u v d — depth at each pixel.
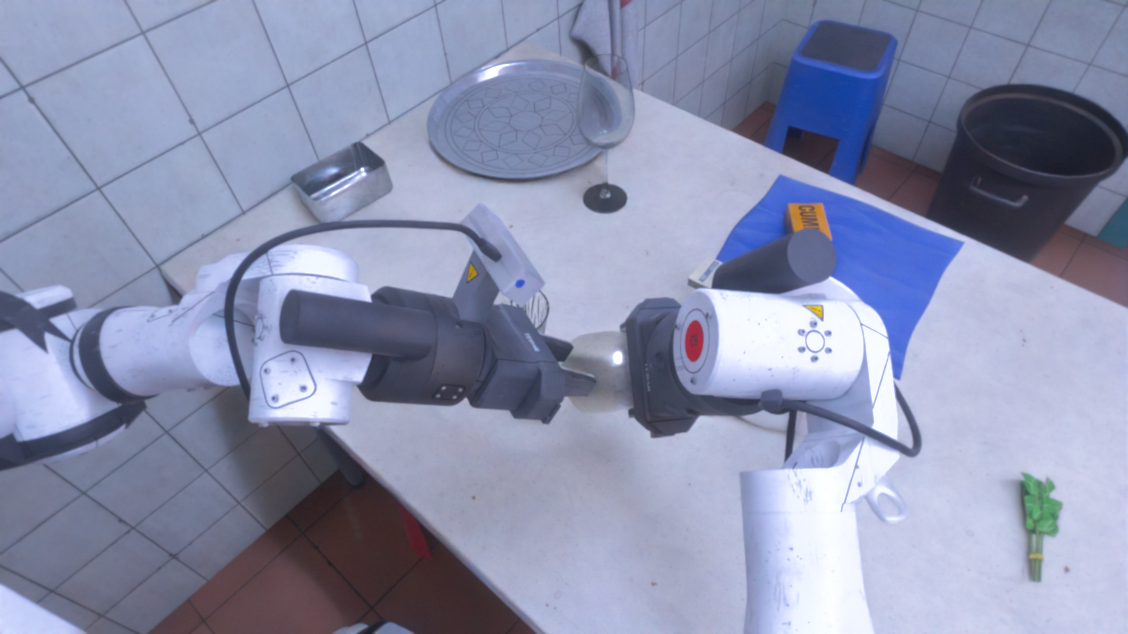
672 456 0.806
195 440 1.270
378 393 0.504
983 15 1.836
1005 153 1.890
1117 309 0.905
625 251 1.011
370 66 1.141
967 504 0.754
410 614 1.440
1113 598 0.689
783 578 0.381
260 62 0.997
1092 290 1.875
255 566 1.518
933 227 1.011
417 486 0.798
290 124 1.084
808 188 1.072
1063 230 2.015
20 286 0.908
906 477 0.777
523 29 1.365
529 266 0.491
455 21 1.227
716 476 0.788
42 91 0.816
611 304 0.951
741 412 0.485
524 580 0.727
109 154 0.907
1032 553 0.708
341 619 1.440
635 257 1.002
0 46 0.766
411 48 1.185
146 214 0.985
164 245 1.030
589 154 1.144
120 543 1.262
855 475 0.395
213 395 1.248
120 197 0.946
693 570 0.725
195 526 1.386
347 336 0.436
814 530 0.381
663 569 0.727
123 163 0.926
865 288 0.946
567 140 1.170
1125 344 0.871
